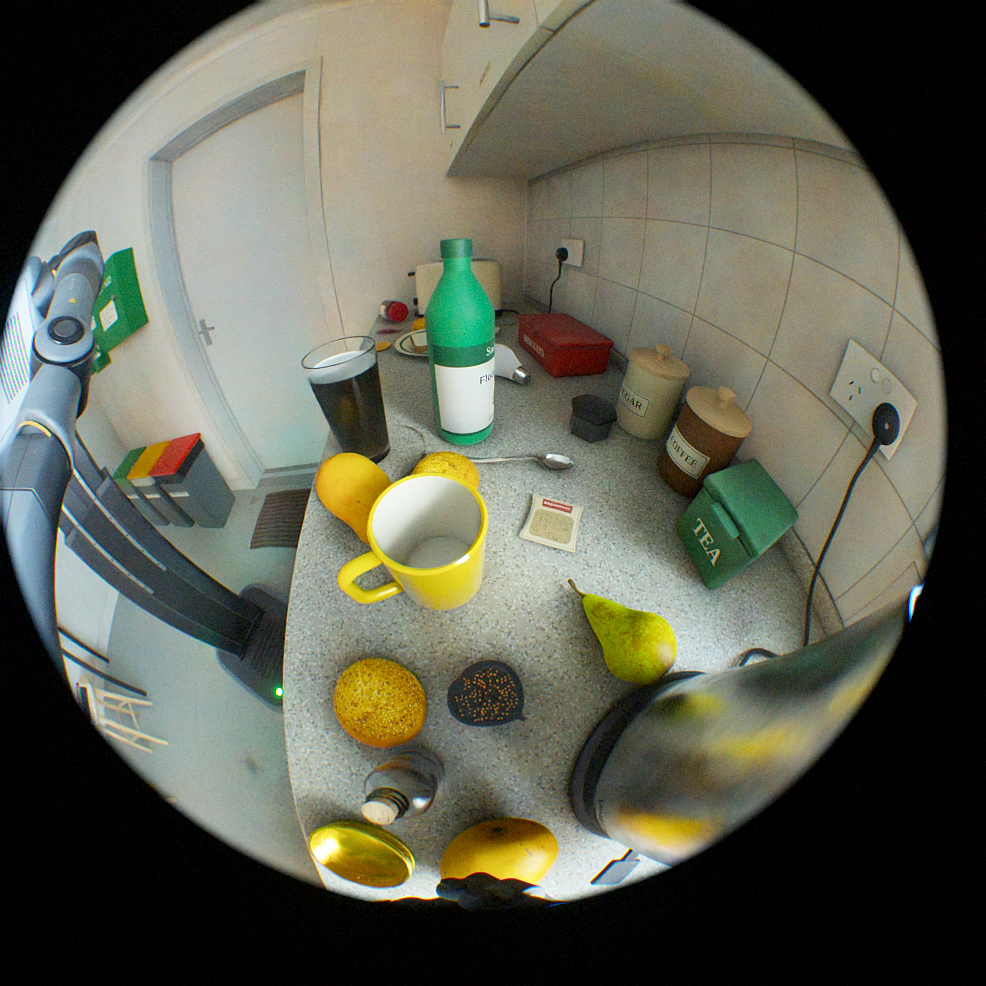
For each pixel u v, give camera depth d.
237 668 0.461
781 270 0.142
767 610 0.133
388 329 0.793
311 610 0.194
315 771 0.071
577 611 0.195
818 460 0.138
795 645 0.080
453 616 0.200
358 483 0.247
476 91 0.220
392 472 0.334
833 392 0.108
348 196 0.695
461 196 0.779
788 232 0.105
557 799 0.063
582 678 0.148
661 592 0.193
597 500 0.289
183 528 1.096
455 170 0.607
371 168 0.644
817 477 0.138
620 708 0.113
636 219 0.365
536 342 0.548
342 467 0.254
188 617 0.360
